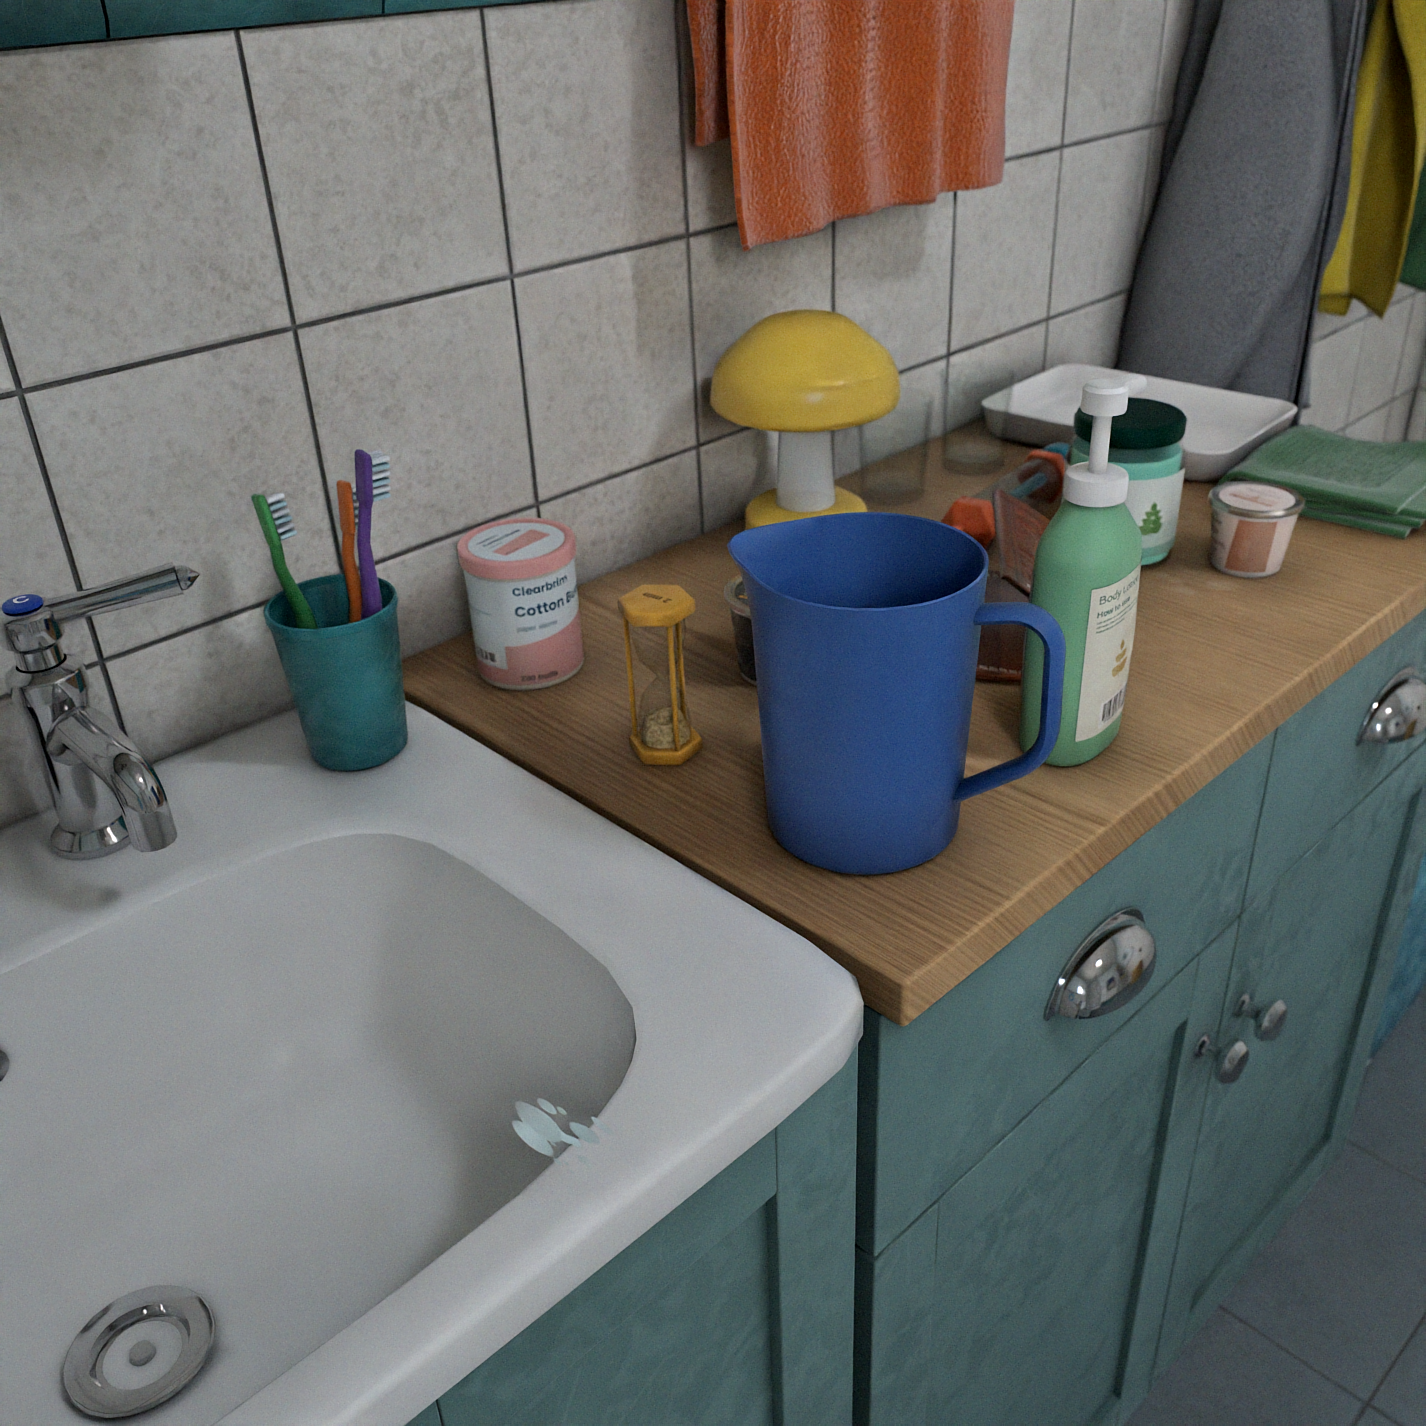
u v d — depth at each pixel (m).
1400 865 1.218
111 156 0.673
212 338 0.739
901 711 0.617
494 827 0.721
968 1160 0.759
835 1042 0.581
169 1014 0.706
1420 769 1.148
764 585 0.613
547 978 0.672
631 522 1.004
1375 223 1.633
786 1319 0.664
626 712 0.821
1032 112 1.170
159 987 0.699
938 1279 0.808
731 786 0.746
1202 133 1.258
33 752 0.748
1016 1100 0.778
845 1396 0.745
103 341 0.700
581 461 0.951
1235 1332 1.381
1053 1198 0.899
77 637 0.743
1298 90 1.225
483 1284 0.478
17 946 0.653
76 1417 0.591
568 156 0.859
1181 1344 1.243
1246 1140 1.191
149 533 0.752
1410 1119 1.609
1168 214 1.306
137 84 0.671
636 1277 0.556
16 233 0.656
